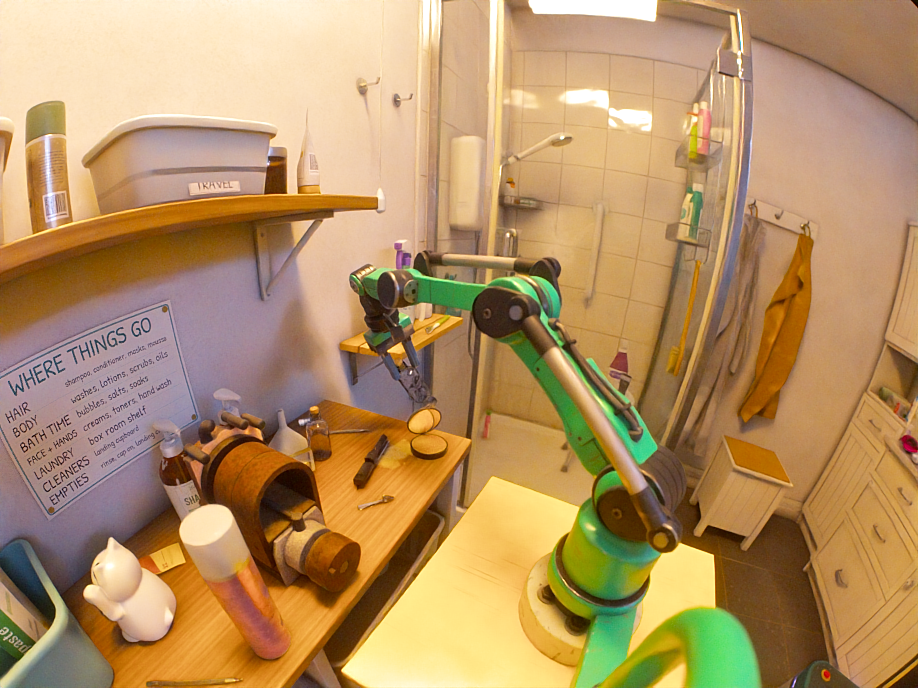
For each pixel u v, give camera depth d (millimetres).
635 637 369
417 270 460
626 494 255
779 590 1198
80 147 232
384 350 598
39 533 330
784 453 1473
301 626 390
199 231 447
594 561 299
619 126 1146
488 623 399
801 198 877
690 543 1504
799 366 1249
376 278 471
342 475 627
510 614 409
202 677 319
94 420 388
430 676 345
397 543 515
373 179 751
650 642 159
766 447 1522
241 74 362
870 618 664
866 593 741
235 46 320
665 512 232
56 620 216
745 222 1027
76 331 333
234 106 387
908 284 642
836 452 1255
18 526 299
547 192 1476
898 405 796
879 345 919
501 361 2067
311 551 399
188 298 475
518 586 443
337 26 440
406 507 566
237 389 622
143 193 239
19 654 189
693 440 1588
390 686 334
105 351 378
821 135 639
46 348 301
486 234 952
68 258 269
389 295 452
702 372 853
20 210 204
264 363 664
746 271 1109
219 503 397
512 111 1311
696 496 1697
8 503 284
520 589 439
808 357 1201
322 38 434
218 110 369
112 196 245
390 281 440
